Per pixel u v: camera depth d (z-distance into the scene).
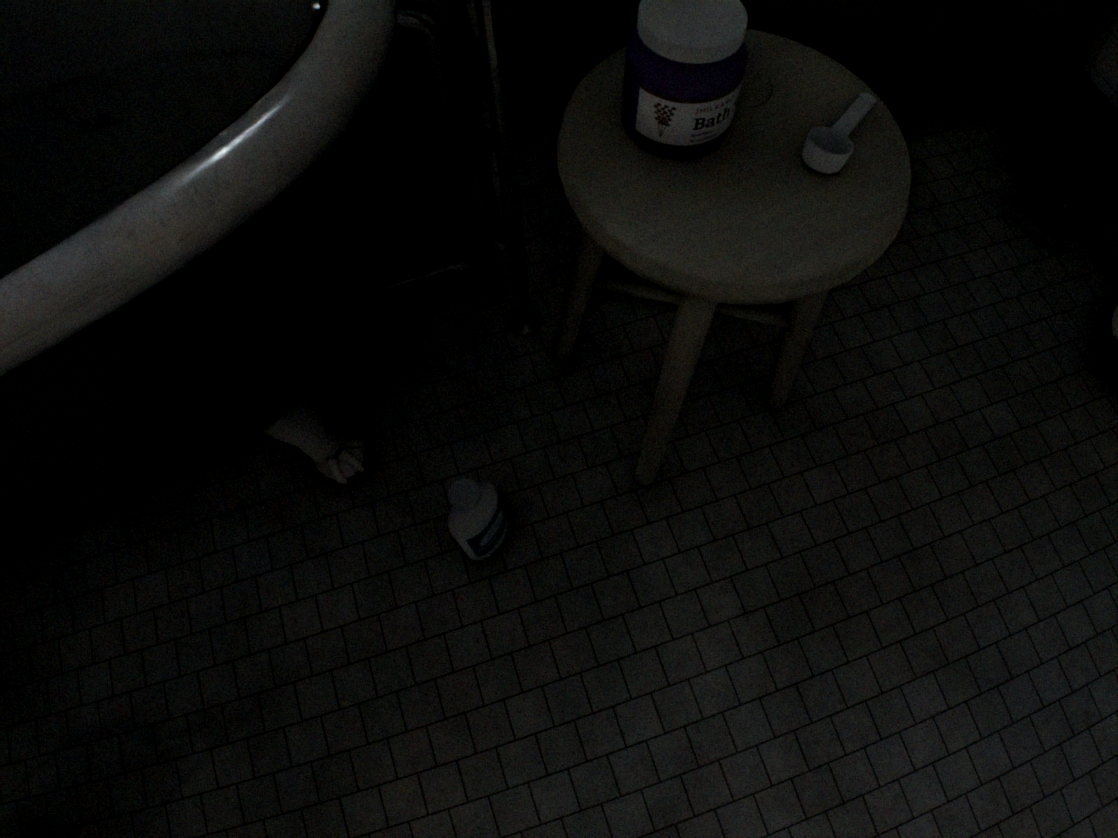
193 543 0.912
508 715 0.822
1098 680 0.807
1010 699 0.806
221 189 0.388
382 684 0.839
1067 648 0.825
